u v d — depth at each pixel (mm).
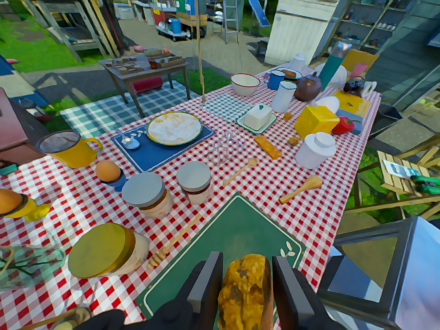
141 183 269
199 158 455
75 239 290
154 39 3607
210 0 5514
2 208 249
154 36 3769
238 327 53
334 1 2281
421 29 1974
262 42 3431
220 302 62
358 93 910
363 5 3499
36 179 356
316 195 418
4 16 3163
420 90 2275
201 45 3736
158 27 3846
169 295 251
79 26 2717
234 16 5069
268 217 357
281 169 465
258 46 3533
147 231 313
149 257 285
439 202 791
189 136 500
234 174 415
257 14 4629
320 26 2532
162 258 286
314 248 329
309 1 2364
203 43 3872
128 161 419
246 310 55
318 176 464
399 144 1921
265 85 858
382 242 1084
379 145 1856
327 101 590
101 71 2260
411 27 2014
